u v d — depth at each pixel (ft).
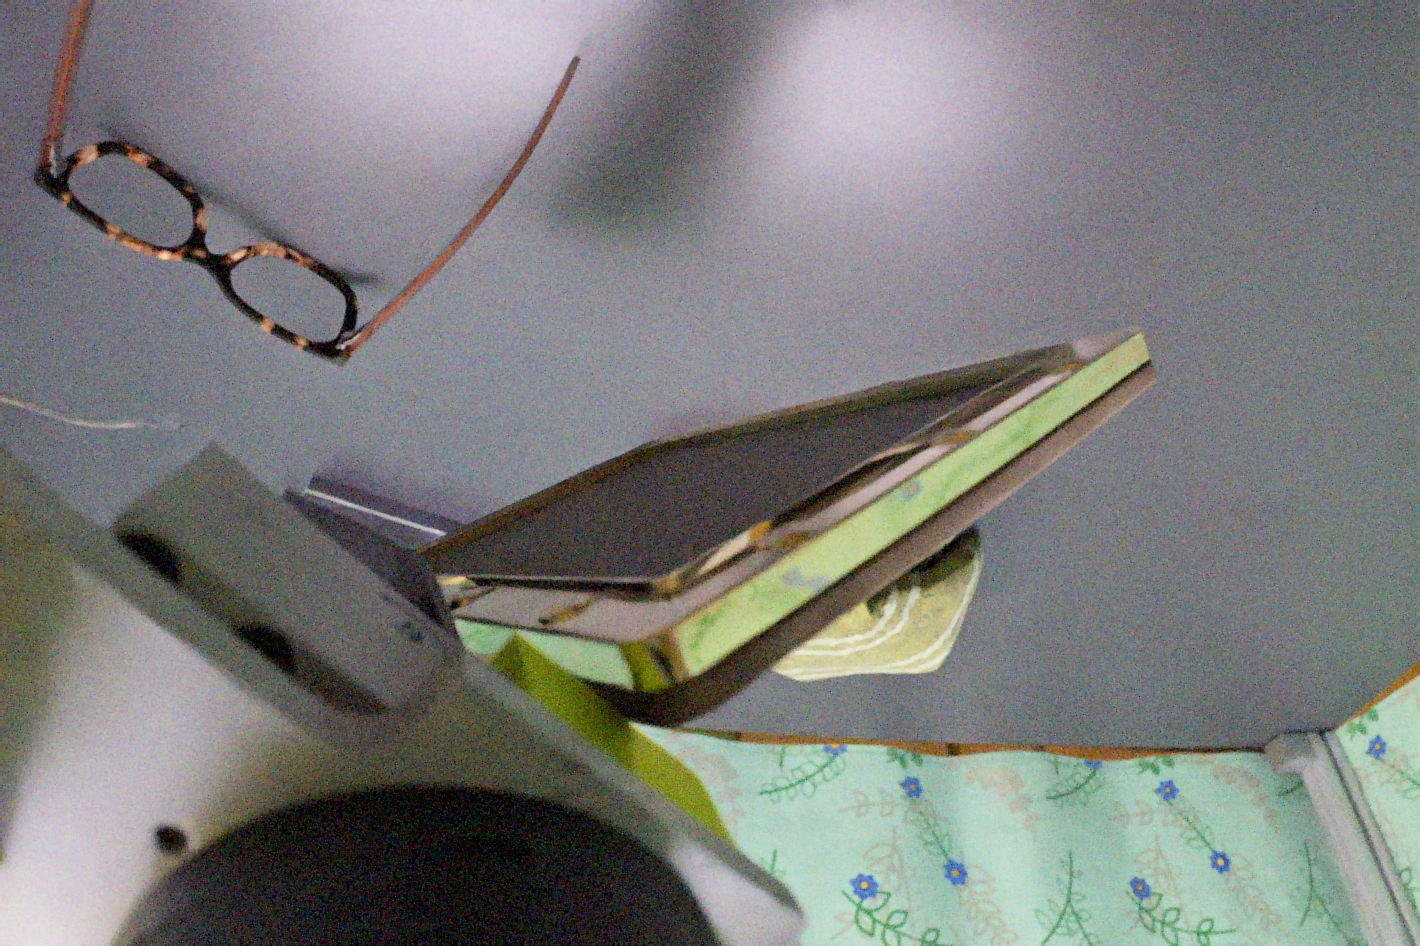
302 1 0.865
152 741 0.185
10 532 0.165
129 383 1.255
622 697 0.295
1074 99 0.946
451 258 1.110
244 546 0.240
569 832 0.211
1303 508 1.454
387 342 1.207
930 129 0.981
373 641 0.273
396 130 0.980
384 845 0.183
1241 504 1.446
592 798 0.225
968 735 2.038
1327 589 1.635
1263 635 1.752
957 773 2.086
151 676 0.182
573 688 0.276
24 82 0.906
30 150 0.970
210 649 0.189
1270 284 1.117
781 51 0.918
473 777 0.212
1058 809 2.006
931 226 1.074
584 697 0.277
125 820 0.187
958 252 1.100
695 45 0.914
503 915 0.169
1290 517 1.471
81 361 1.221
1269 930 1.815
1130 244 1.083
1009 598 1.638
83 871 0.186
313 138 0.983
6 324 1.166
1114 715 1.986
